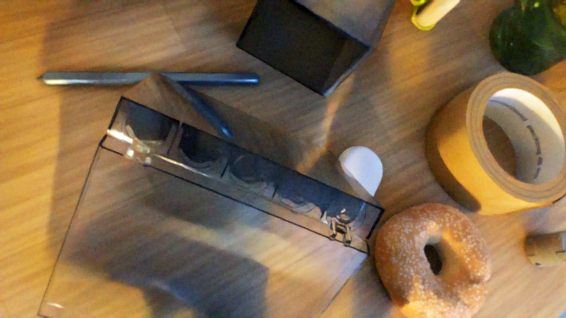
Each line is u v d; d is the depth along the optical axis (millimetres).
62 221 295
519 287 392
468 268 351
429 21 401
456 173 374
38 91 311
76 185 303
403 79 412
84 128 314
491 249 393
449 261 357
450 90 426
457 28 450
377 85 402
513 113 414
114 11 343
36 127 305
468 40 450
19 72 310
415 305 332
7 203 288
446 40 441
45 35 322
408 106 406
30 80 311
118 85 326
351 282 345
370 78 401
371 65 405
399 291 334
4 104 302
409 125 401
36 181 296
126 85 328
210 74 345
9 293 276
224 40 366
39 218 291
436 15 392
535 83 394
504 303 383
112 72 322
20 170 295
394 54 417
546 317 392
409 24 432
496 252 394
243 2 381
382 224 367
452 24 449
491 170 354
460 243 355
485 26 462
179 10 360
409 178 386
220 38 365
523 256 402
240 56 366
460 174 371
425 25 412
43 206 293
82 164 307
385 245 342
